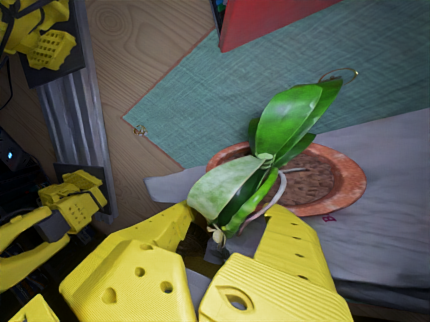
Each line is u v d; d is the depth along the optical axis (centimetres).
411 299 13.8
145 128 21.9
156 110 20.6
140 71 19.9
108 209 27.7
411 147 11.2
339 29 11.3
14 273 12.8
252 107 15.4
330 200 8.5
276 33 12.9
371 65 11.2
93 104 24.0
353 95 12.1
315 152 9.3
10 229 13.7
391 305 14.6
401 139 11.4
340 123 12.9
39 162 43.5
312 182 9.3
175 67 17.6
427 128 10.6
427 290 13.1
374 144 12.2
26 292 99.3
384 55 10.8
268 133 6.0
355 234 12.5
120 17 18.7
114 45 20.4
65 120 28.8
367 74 11.4
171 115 19.8
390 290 14.4
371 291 15.1
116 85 22.4
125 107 22.9
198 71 16.6
